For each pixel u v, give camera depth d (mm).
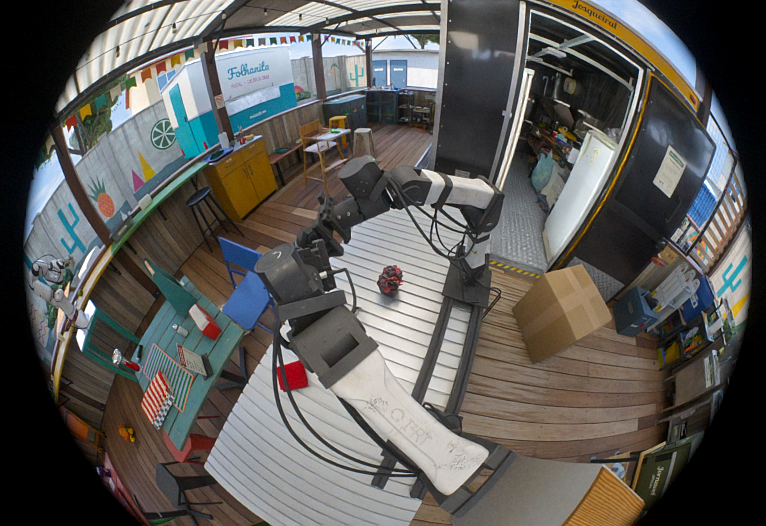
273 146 2788
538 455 738
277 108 4305
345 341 200
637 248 891
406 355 681
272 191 2642
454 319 779
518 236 2115
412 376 631
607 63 663
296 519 250
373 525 268
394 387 176
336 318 211
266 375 607
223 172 1790
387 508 318
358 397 166
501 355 1294
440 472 122
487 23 598
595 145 1006
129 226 930
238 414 488
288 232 2171
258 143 2101
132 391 700
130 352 969
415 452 137
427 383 579
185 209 1737
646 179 603
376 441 207
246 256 950
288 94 4413
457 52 818
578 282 1075
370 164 335
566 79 1929
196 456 611
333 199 430
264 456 403
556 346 986
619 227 947
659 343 913
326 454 445
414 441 143
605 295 1327
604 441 584
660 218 622
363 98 3849
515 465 696
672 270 770
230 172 1891
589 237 1180
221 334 679
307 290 220
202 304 761
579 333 842
